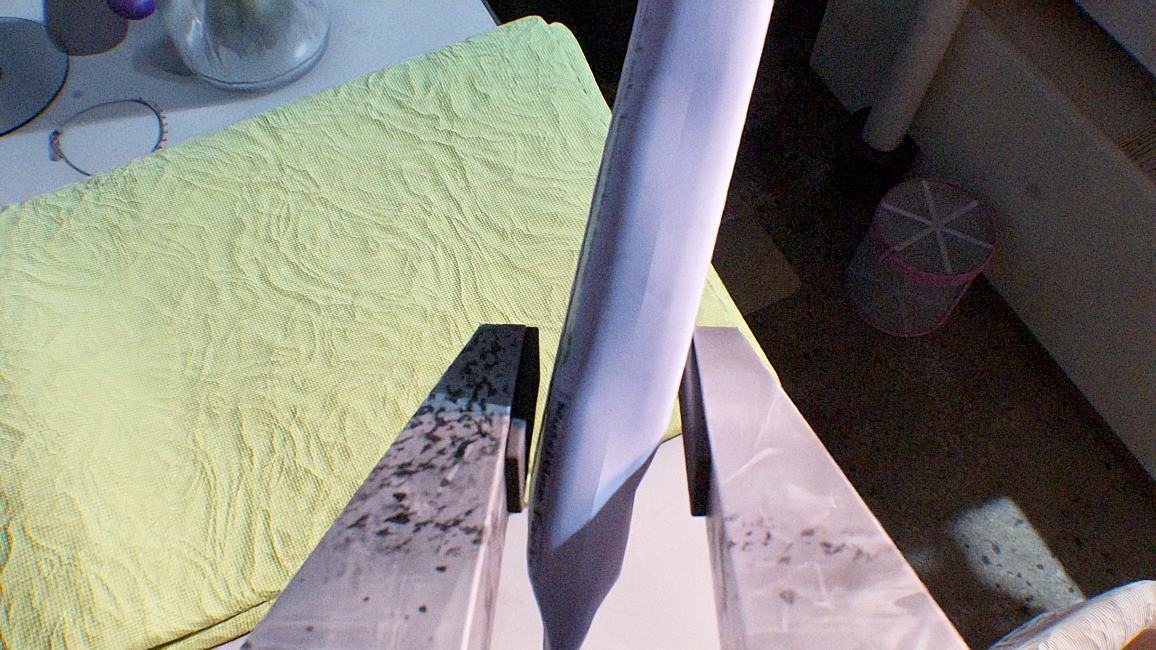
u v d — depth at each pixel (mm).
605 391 116
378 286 465
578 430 116
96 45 569
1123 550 1187
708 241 115
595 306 115
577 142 506
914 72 1232
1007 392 1296
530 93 511
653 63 112
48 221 457
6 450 394
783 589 89
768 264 1384
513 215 485
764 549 94
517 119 506
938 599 1156
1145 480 1212
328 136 491
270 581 402
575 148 504
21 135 534
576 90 517
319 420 433
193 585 396
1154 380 1130
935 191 1287
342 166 489
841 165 1428
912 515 1208
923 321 1300
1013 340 1336
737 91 113
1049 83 1117
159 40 572
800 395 1292
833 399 1289
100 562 385
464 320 458
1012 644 583
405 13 584
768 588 89
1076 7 1180
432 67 510
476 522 98
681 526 423
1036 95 1127
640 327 115
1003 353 1326
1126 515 1210
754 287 1371
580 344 116
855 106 1476
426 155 497
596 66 1528
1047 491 1225
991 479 1233
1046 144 1142
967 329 1345
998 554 1184
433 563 93
